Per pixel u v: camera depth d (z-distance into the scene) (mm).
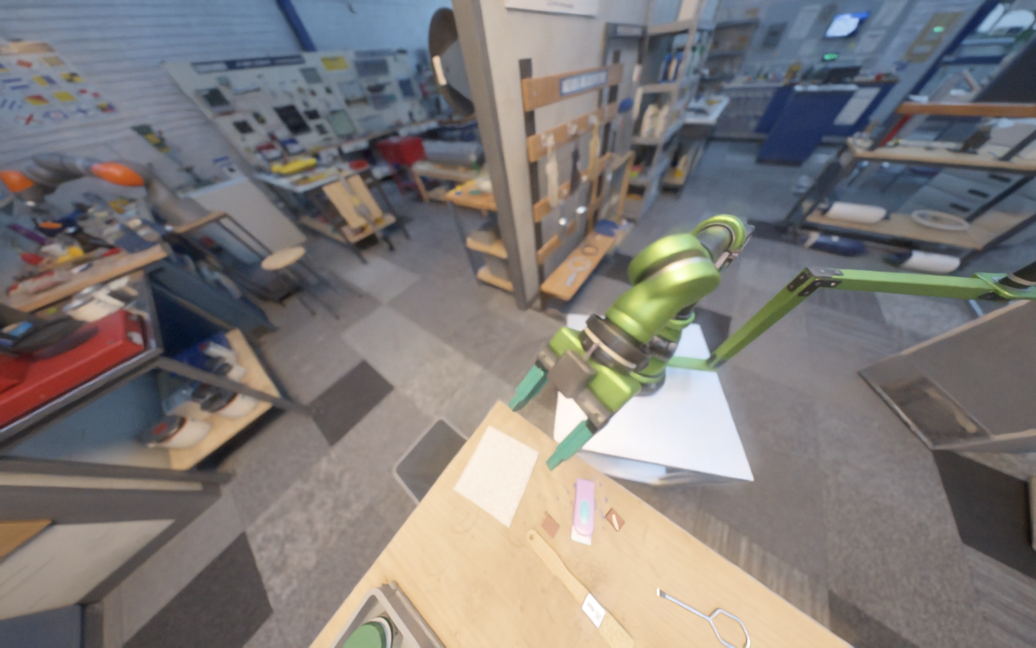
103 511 946
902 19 3830
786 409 1306
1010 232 1610
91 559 967
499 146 1063
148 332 999
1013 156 1428
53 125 2518
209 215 1866
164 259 1540
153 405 1451
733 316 1779
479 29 786
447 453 1228
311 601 983
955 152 1610
